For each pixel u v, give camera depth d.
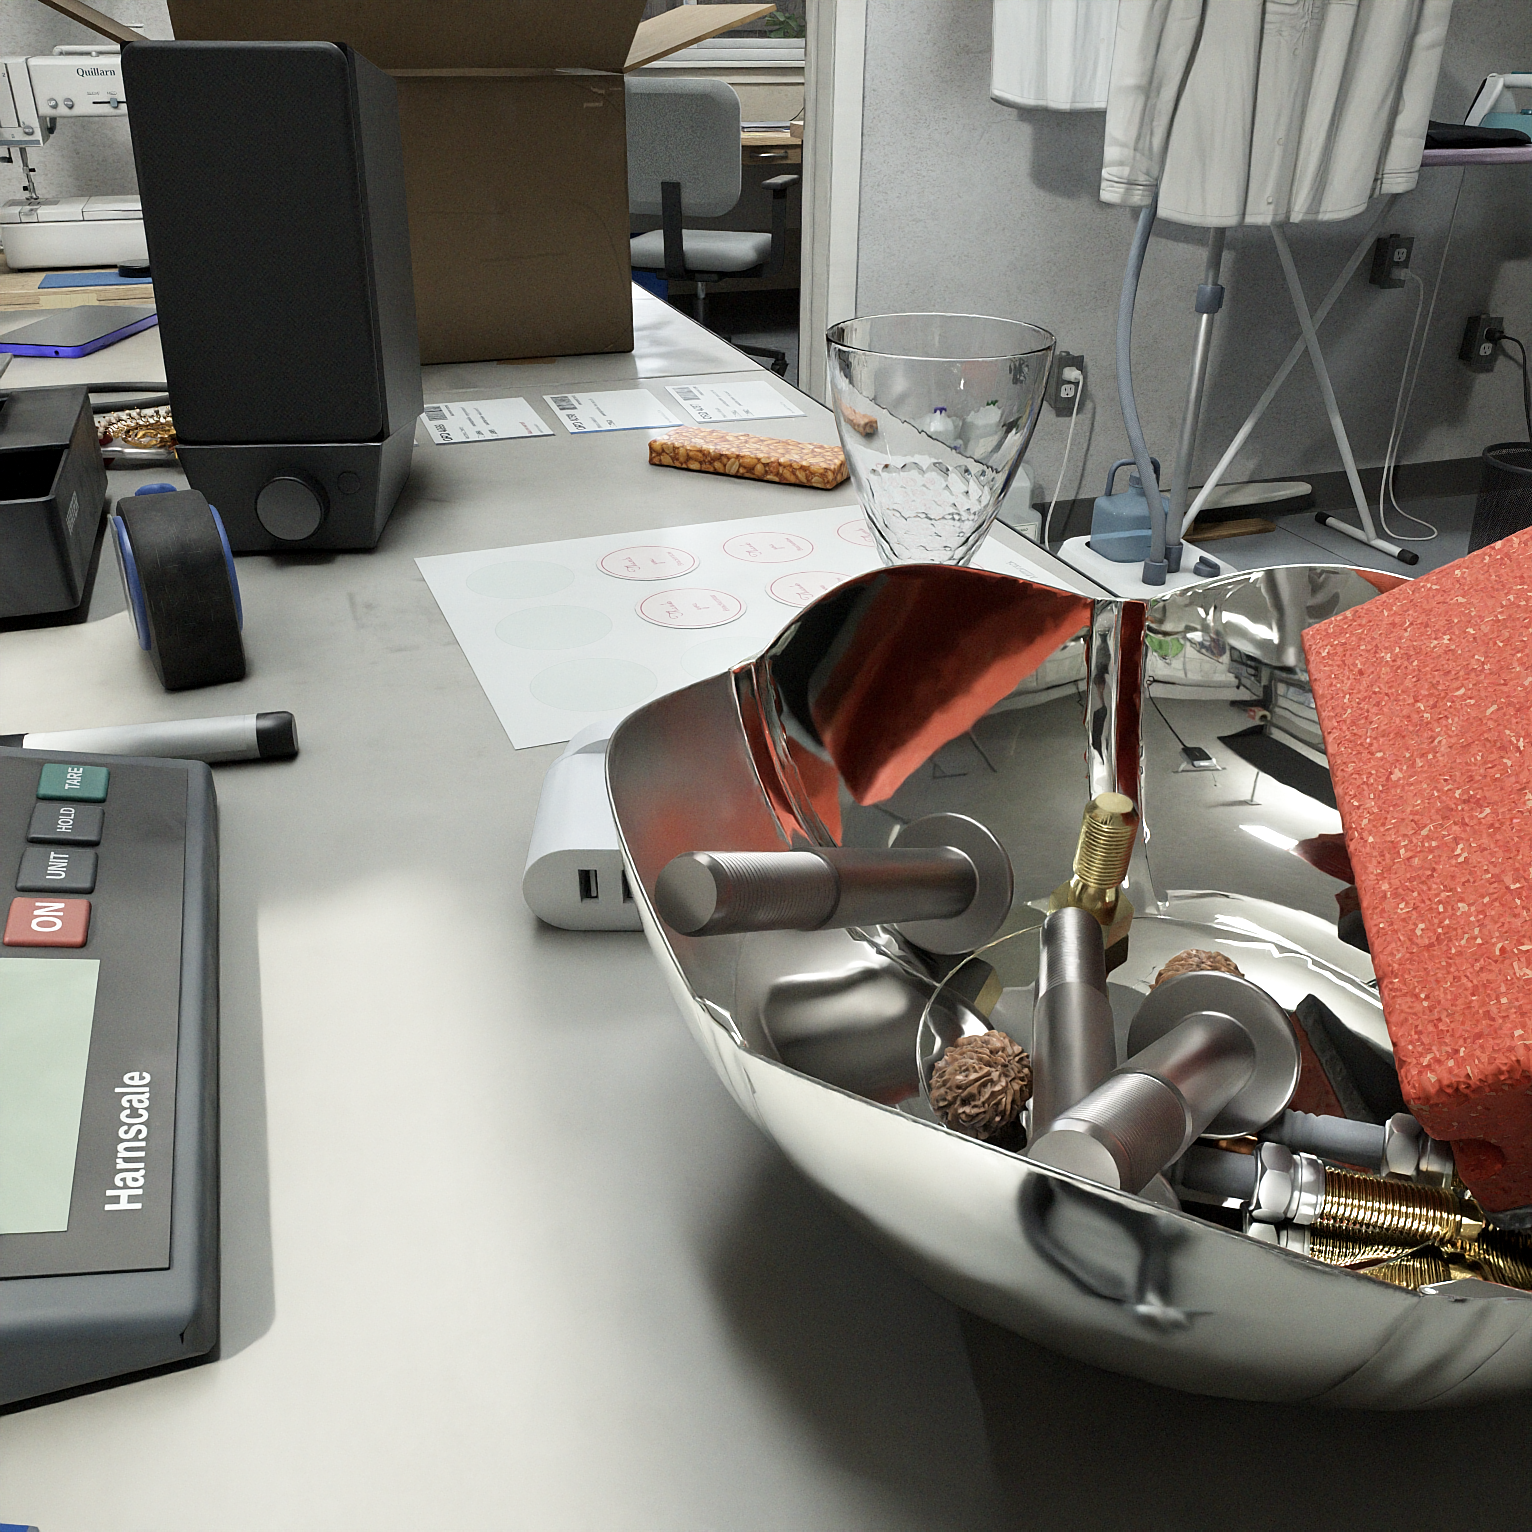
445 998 0.379
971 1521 0.248
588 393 0.980
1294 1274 0.184
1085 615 0.406
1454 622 0.324
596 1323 0.285
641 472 0.814
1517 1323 0.185
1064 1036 0.297
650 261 4.591
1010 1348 0.280
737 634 0.601
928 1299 0.291
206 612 0.539
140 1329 0.263
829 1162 0.223
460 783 0.485
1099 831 0.352
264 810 0.467
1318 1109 0.314
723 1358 0.278
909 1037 0.335
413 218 1.006
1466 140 2.863
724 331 5.694
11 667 0.568
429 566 0.673
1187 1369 0.208
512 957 0.395
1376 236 3.088
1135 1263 0.191
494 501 0.764
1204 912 0.382
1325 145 2.163
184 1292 0.269
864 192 2.905
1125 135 2.064
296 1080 0.349
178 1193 0.291
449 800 0.474
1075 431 3.323
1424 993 0.261
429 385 1.001
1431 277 3.451
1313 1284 0.184
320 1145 0.330
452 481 0.796
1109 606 0.404
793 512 0.750
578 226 1.045
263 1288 0.293
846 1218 0.237
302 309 0.640
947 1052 0.310
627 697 0.545
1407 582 0.346
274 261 0.632
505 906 0.418
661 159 4.378
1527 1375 0.196
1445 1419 0.267
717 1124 0.336
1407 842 0.289
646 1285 0.294
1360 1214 0.276
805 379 3.132
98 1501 0.251
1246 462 3.523
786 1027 0.322
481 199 1.015
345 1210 0.312
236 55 0.603
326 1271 0.297
